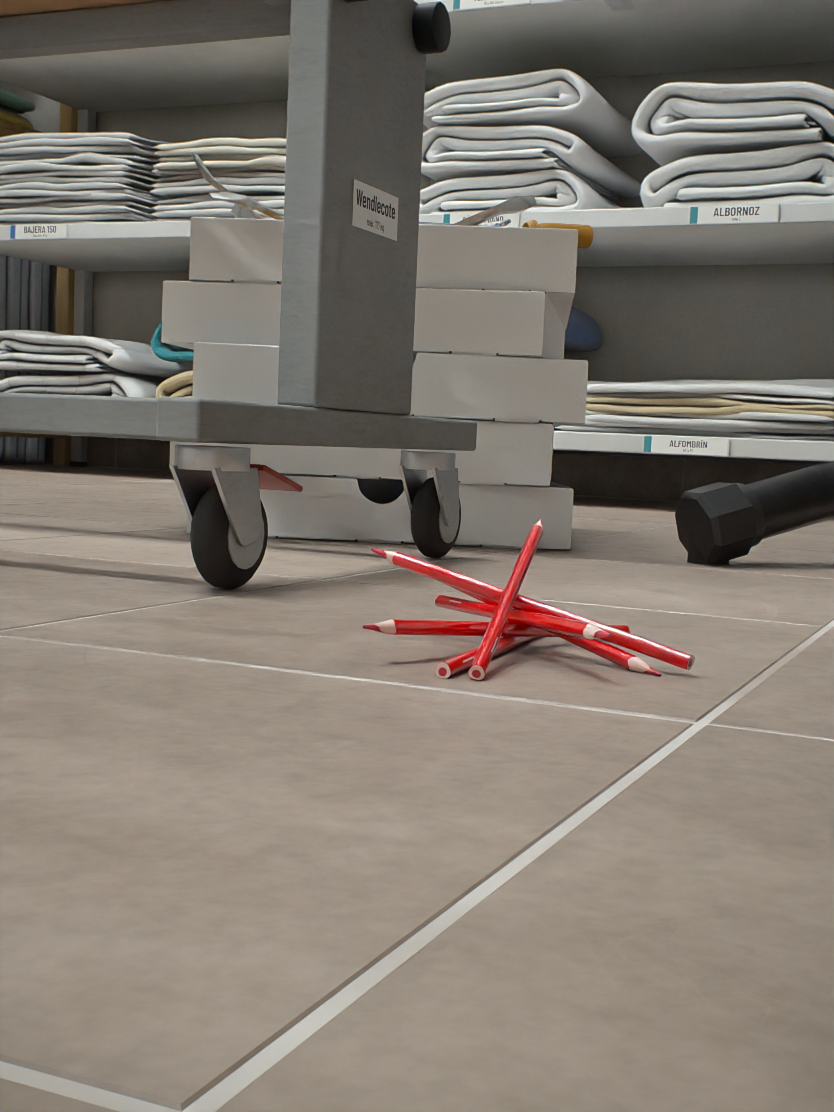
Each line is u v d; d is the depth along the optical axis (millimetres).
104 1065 206
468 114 2279
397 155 968
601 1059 215
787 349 2497
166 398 774
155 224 2506
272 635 648
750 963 259
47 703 468
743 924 280
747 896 297
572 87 2234
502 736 448
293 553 1101
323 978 242
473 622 615
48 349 2682
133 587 818
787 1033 228
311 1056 212
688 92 2146
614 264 2585
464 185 2303
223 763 395
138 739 420
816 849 336
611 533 1548
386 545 1228
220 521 803
